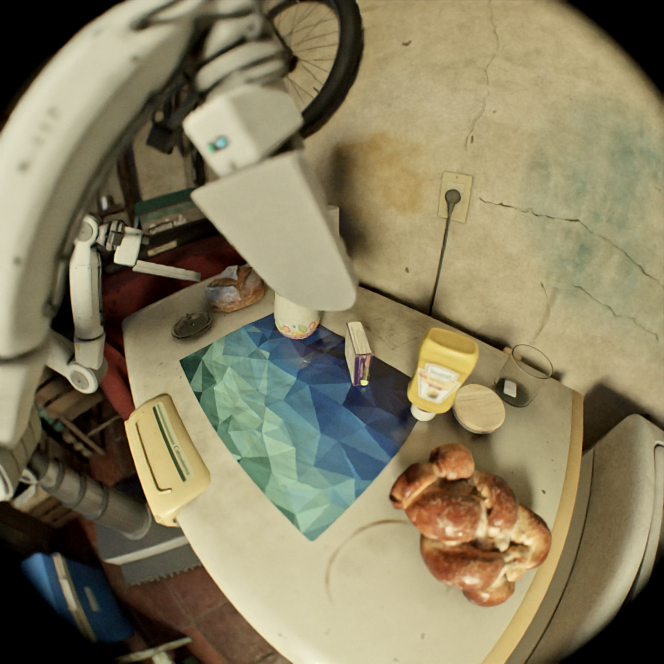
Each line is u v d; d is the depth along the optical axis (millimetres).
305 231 155
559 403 323
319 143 653
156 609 357
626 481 137
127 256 369
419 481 211
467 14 165
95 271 331
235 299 557
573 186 272
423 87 362
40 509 353
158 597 413
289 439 308
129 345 466
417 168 502
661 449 114
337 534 207
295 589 152
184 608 414
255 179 120
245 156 113
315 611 132
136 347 458
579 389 414
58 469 299
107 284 691
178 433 295
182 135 1344
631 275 242
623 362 301
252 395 368
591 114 159
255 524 211
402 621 118
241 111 93
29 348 63
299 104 606
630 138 121
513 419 314
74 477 344
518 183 357
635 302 249
